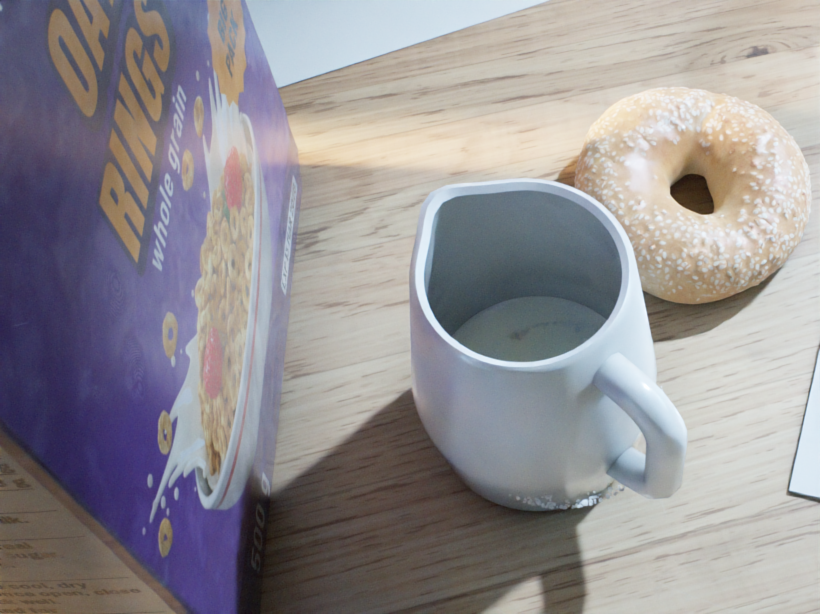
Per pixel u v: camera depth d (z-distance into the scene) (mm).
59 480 280
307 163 510
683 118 495
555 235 420
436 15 540
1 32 252
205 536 379
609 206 478
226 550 400
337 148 513
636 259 476
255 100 436
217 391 390
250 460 427
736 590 450
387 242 498
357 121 519
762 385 481
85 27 293
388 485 459
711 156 497
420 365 396
